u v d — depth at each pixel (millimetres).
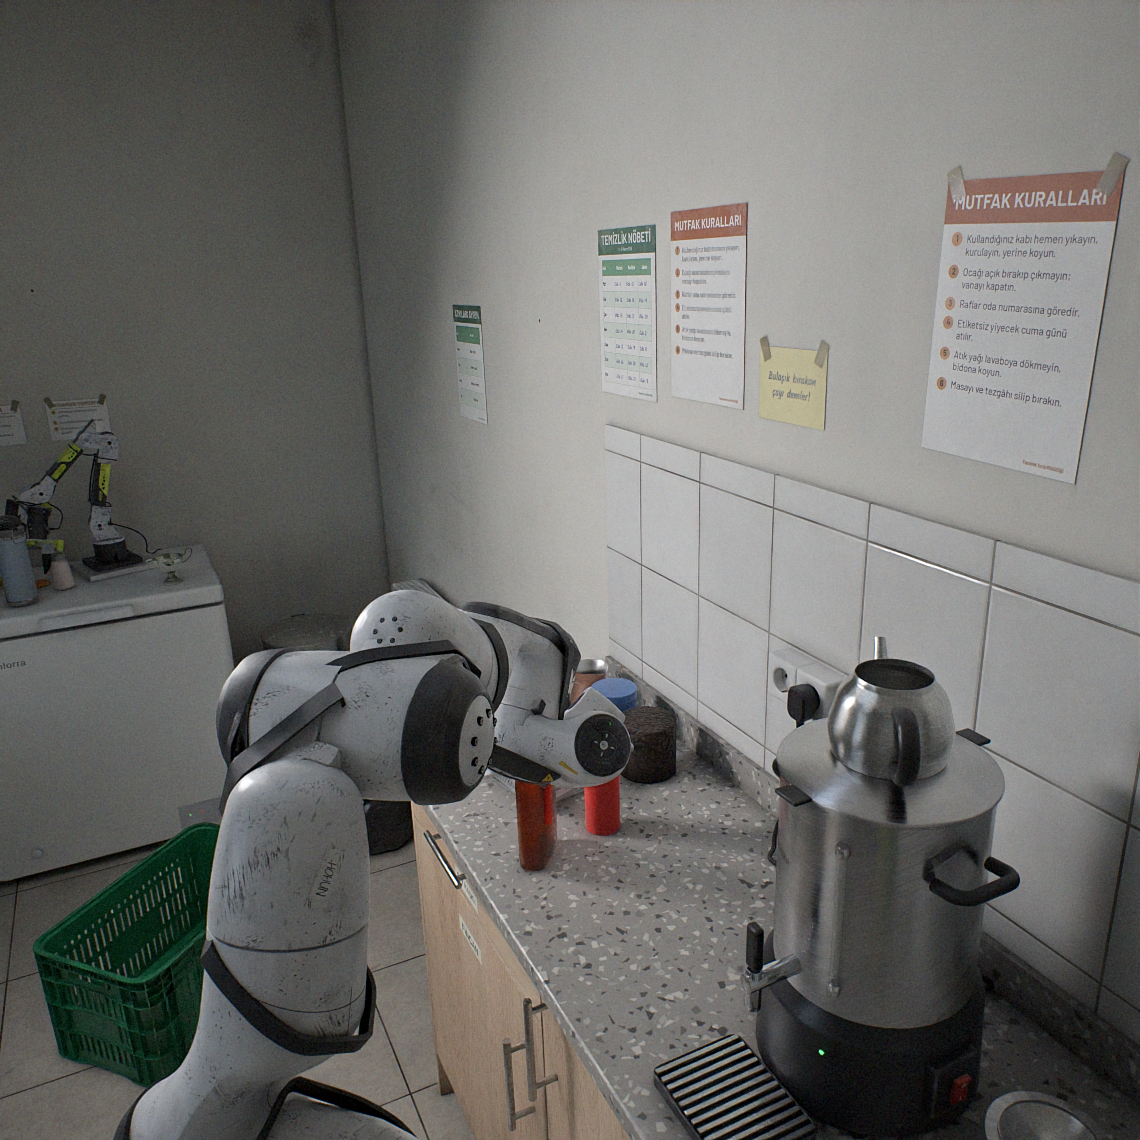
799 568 1394
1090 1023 1046
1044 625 1028
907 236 1122
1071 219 933
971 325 1060
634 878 1398
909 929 906
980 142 1012
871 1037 945
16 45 2801
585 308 1885
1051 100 932
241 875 626
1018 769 1092
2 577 2724
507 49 2012
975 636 1117
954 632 1145
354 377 3490
